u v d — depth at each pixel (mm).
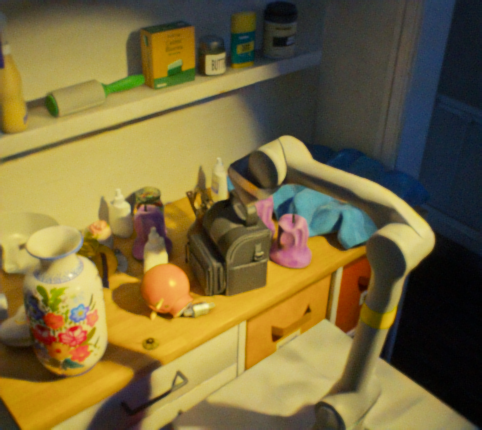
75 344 1083
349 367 1006
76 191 1453
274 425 1151
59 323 1049
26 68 1245
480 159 2891
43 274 1040
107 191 1511
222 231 1314
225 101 1629
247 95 1671
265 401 1196
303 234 1402
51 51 1263
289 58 1515
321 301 1555
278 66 1501
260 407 1184
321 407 1048
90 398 1124
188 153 1627
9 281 1375
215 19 1492
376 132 1728
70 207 1462
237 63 1492
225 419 1159
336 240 1537
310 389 1224
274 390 1219
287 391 1218
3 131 1177
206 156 1673
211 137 1654
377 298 901
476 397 2337
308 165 914
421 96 1641
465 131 2902
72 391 1130
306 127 1889
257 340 1437
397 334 2600
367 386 1032
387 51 1607
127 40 1364
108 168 1483
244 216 1336
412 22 1505
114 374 1165
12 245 1364
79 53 1305
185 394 1333
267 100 1729
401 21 1525
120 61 1376
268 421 1158
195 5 1437
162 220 1421
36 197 1391
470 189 2997
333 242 1529
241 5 1523
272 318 1438
